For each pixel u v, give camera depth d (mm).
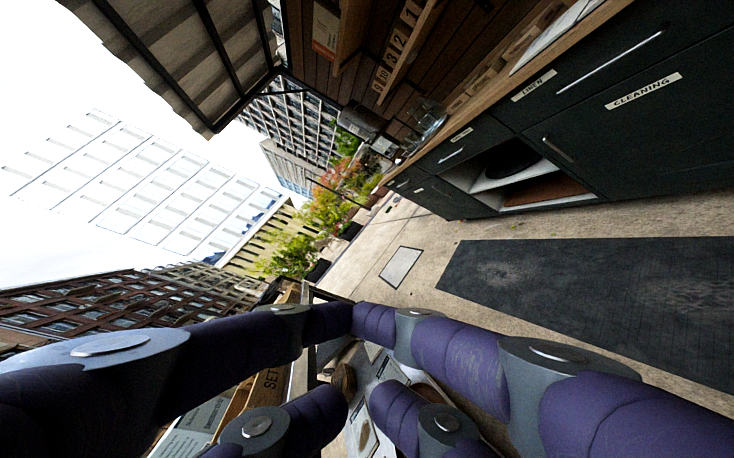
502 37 839
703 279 589
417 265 1943
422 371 854
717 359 495
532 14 711
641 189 713
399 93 1294
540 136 674
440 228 2078
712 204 679
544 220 1157
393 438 68
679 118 487
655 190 695
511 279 1067
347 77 1337
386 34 1001
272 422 62
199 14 899
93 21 655
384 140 4617
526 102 590
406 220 3121
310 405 71
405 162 1149
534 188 1176
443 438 59
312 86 1544
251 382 500
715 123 470
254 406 331
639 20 376
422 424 64
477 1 765
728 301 535
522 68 523
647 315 627
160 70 876
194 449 393
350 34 932
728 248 591
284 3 1051
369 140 1407
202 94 1181
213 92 1214
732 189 666
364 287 2634
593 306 740
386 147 4614
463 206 1389
